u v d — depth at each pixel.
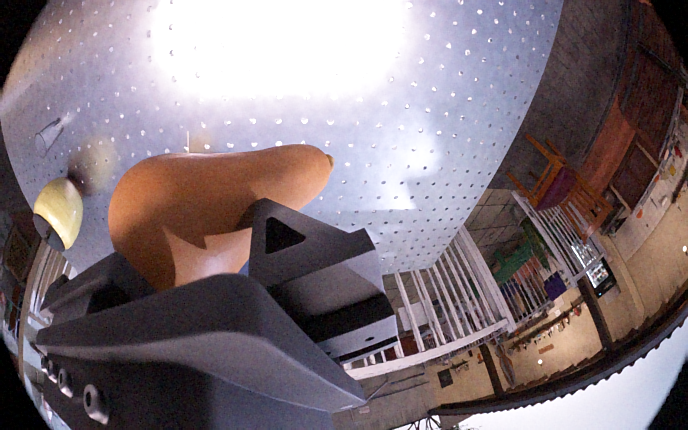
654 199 1.494
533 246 1.854
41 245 0.549
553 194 1.259
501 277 2.972
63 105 0.172
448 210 0.713
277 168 0.099
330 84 0.375
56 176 0.260
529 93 0.431
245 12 0.246
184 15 0.210
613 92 1.083
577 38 0.754
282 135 0.429
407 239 0.782
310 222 0.066
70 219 0.262
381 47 0.337
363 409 4.715
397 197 0.624
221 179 0.078
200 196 0.068
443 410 4.118
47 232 0.194
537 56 0.349
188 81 0.299
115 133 0.298
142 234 0.052
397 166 0.544
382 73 0.375
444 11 0.288
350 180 0.548
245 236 0.085
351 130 0.453
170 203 0.059
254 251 0.061
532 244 1.870
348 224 0.662
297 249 0.058
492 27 0.307
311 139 0.450
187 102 0.325
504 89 0.421
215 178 0.076
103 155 0.314
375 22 0.310
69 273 0.615
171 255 0.058
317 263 0.053
